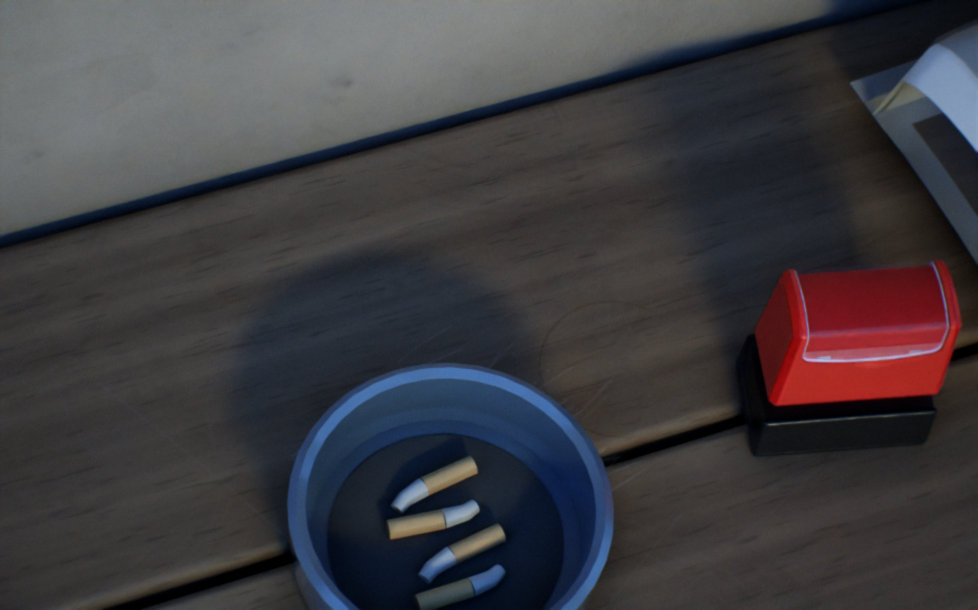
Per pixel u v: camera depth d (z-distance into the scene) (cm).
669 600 91.8
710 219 99.9
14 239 98.1
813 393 91.9
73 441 93.0
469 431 93.6
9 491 91.8
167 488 92.4
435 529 91.1
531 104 103.3
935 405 96.6
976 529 94.2
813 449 94.8
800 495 94.3
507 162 100.4
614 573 92.1
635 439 95.0
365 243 98.1
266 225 98.1
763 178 101.0
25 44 88.6
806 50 104.2
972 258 99.9
